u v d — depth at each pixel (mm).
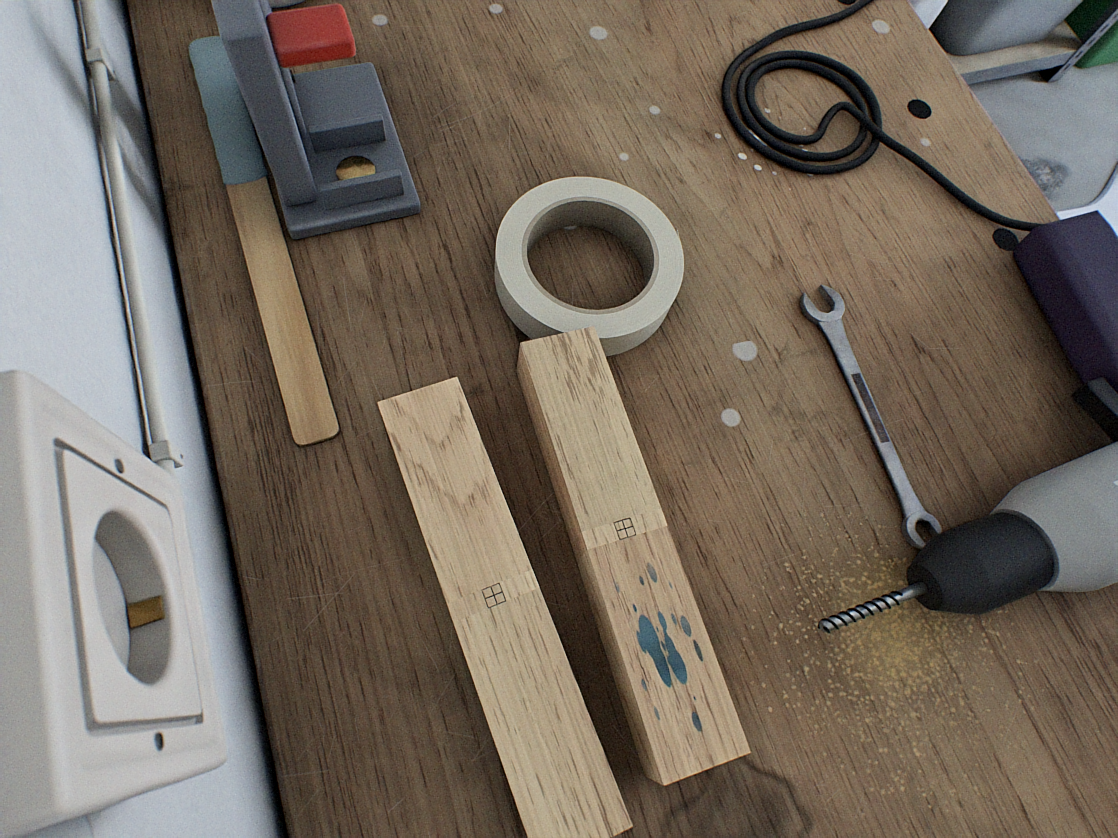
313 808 314
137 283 310
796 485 398
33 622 121
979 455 418
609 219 438
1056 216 496
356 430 381
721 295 440
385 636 344
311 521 361
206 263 409
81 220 287
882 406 423
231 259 412
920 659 369
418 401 353
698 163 478
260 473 367
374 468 375
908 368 435
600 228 448
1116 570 342
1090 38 1730
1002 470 416
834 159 489
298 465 371
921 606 380
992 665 372
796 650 363
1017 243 482
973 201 485
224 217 422
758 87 511
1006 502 369
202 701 185
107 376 268
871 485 403
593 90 492
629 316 398
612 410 363
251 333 396
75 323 252
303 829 311
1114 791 355
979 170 505
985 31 1644
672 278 411
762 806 334
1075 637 383
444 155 457
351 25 490
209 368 385
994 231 484
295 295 403
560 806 293
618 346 406
